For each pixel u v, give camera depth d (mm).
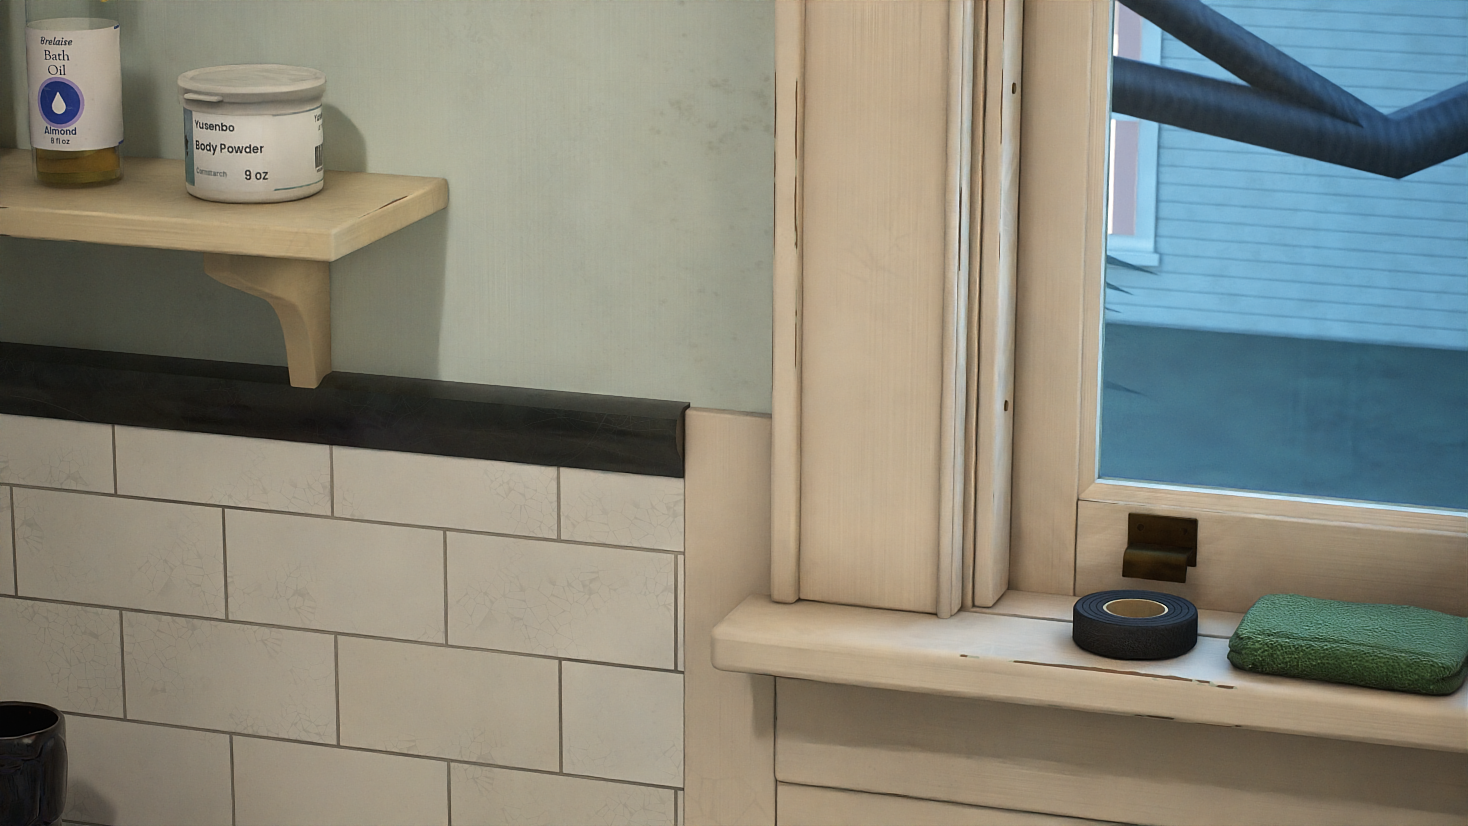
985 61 2037
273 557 2243
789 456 2095
